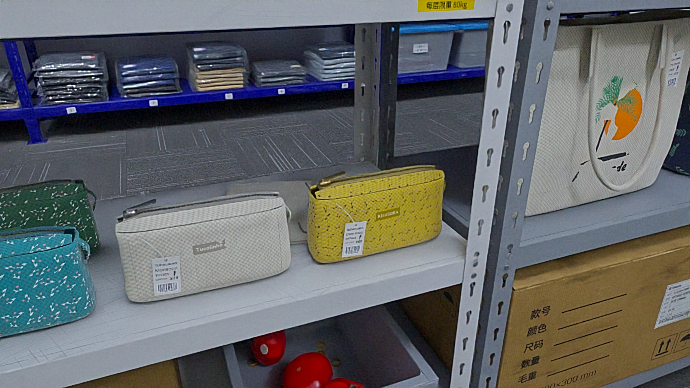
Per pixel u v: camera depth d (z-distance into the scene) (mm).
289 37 3466
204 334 572
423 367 784
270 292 617
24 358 516
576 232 756
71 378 530
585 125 750
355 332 1025
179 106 3298
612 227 782
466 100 3443
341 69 3144
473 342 761
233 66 2900
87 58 2649
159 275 573
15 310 526
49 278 529
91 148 2552
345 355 1038
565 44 689
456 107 3277
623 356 950
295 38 3485
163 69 2758
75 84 2611
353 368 1005
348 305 638
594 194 833
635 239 894
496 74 581
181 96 2809
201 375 993
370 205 650
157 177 2209
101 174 2240
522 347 823
